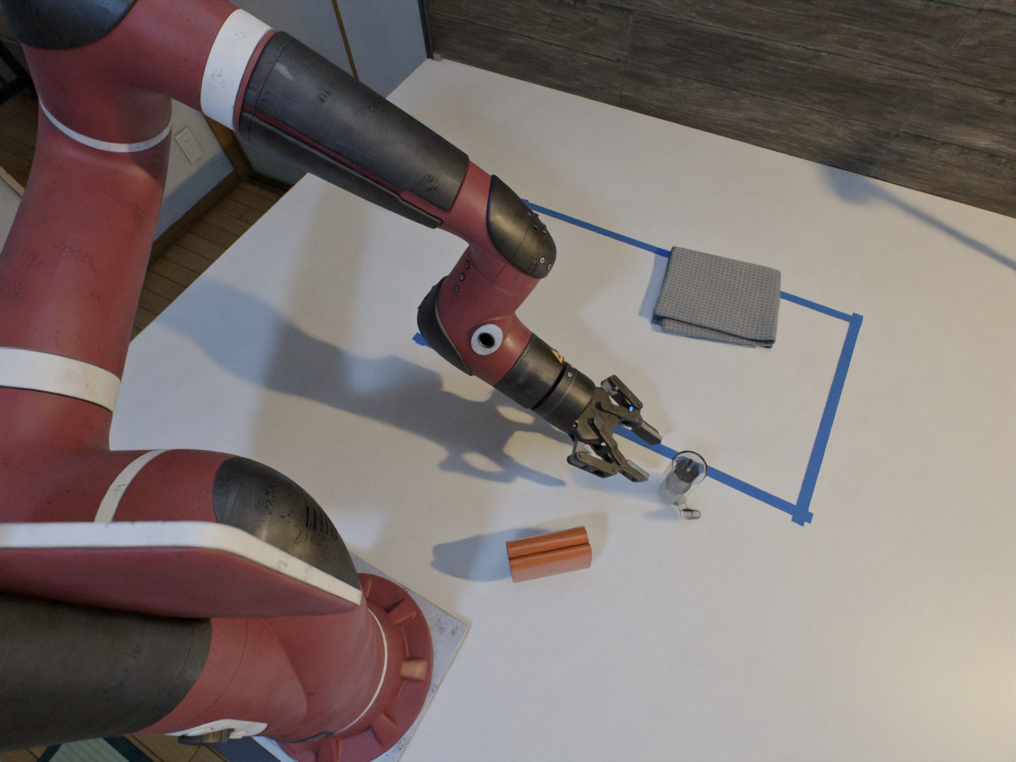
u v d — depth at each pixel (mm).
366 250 991
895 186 1005
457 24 1202
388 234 1009
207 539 159
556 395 615
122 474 364
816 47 899
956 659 622
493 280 532
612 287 919
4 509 351
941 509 707
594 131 1128
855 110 944
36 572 164
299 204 1062
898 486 725
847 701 607
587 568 693
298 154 443
